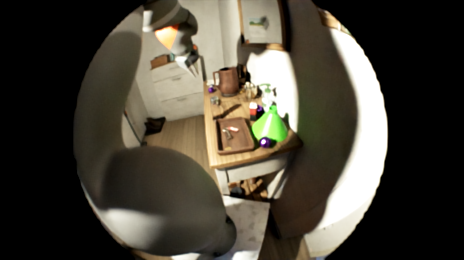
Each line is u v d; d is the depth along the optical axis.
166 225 0.072
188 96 1.930
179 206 0.089
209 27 1.449
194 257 0.193
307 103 0.372
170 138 1.796
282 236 0.659
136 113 1.714
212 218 0.109
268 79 0.619
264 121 0.457
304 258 0.430
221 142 0.462
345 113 0.214
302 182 0.462
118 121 0.110
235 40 0.978
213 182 0.154
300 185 0.478
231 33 1.029
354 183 0.178
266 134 0.452
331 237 0.318
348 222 0.234
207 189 0.127
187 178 0.116
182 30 0.310
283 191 0.661
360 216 0.140
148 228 0.063
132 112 1.585
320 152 0.342
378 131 0.095
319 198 0.337
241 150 0.411
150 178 0.091
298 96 0.414
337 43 0.144
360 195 0.136
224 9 0.956
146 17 0.122
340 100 0.222
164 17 0.165
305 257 0.436
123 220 0.055
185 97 1.928
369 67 0.063
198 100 2.015
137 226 0.059
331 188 0.279
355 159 0.187
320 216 0.309
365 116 0.142
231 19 0.872
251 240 0.331
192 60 0.483
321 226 0.283
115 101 0.080
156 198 0.082
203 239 0.095
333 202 0.256
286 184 0.619
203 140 1.711
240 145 0.443
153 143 1.735
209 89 0.829
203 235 0.094
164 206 0.081
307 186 0.424
